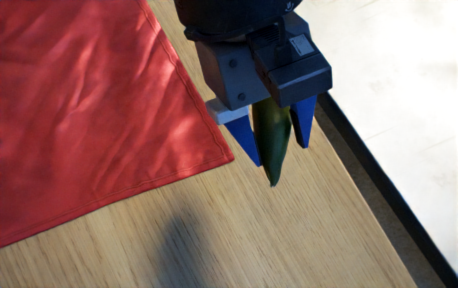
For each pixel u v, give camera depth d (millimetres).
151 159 1156
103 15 1246
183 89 1196
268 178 1037
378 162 1242
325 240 1107
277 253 1102
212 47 975
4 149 1167
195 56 1217
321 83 910
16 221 1127
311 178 1140
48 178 1149
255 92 985
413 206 1215
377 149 1250
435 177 1231
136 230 1119
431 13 1337
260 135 1044
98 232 1119
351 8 1345
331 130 2245
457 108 1273
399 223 2141
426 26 1328
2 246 1114
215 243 1109
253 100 987
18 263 1106
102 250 1110
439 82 1290
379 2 1347
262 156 1040
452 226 1202
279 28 882
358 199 1127
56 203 1135
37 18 1247
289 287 1084
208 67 999
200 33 952
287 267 1094
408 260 2104
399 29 1328
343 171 1143
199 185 1141
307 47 917
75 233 1120
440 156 1244
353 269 1091
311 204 1126
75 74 1209
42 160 1160
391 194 1247
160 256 1104
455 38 1319
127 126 1176
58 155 1162
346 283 1084
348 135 1290
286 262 1097
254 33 958
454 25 1328
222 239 1111
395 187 1227
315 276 1089
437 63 1303
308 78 901
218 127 1173
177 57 1216
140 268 1099
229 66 967
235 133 1019
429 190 1224
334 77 1298
